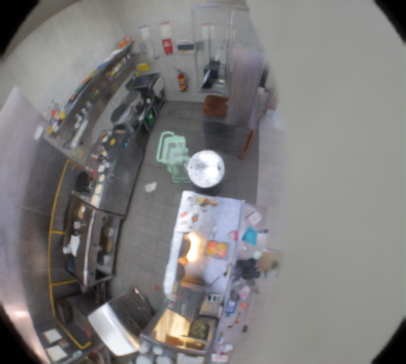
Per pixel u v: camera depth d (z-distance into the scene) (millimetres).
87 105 1308
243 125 1679
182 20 1278
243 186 2370
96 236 1429
